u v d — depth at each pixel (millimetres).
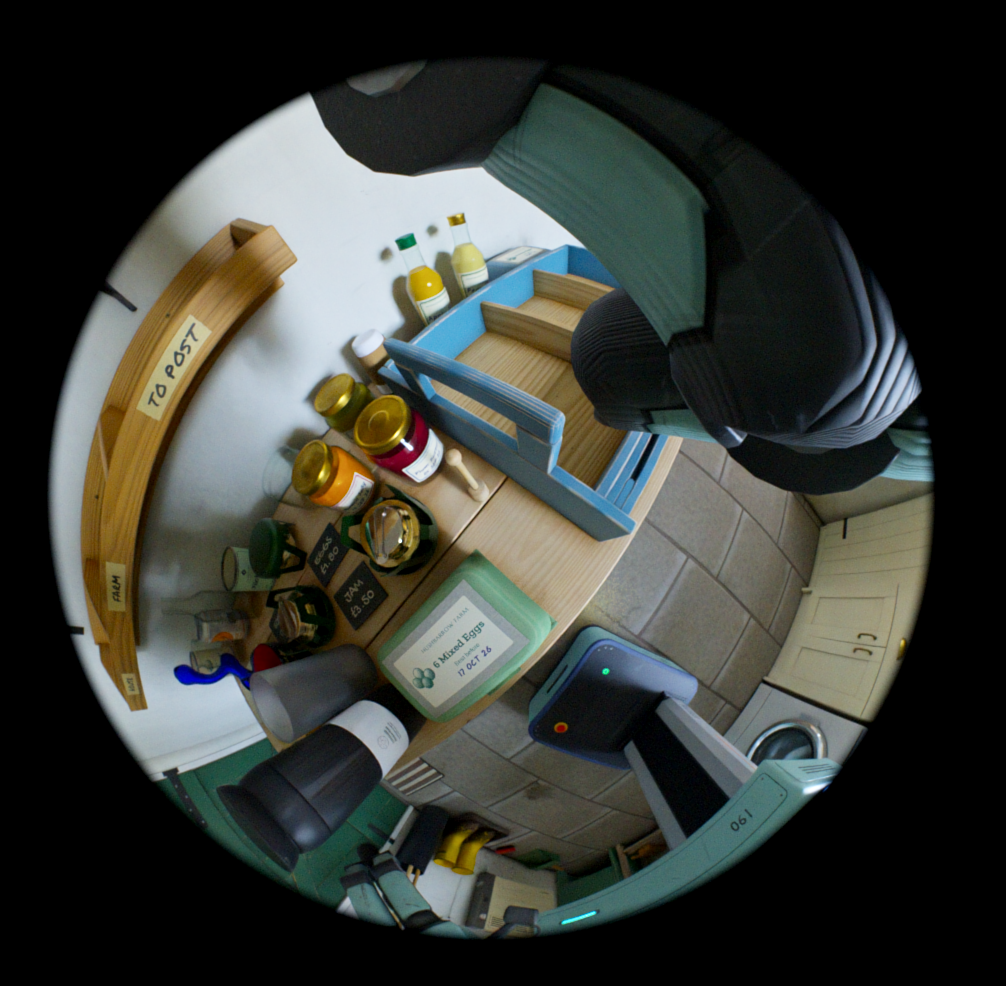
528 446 156
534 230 346
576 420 262
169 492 140
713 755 184
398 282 274
